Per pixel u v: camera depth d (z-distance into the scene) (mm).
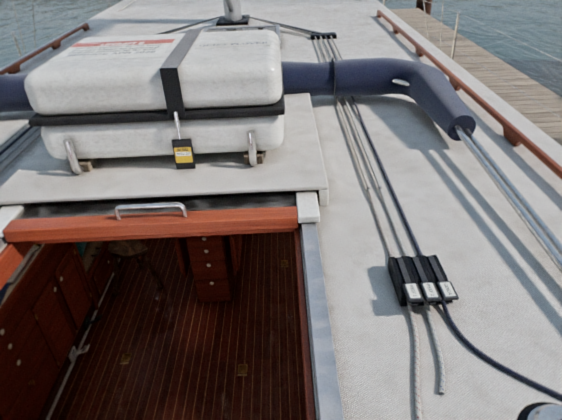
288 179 1327
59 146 1361
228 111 1315
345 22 3574
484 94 2076
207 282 3671
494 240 1161
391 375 833
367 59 1961
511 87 6240
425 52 2540
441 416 762
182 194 1290
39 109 1304
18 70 2682
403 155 1585
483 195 1345
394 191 1367
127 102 1295
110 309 3777
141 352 3387
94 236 1218
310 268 1064
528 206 1177
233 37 1545
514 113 1871
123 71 1268
